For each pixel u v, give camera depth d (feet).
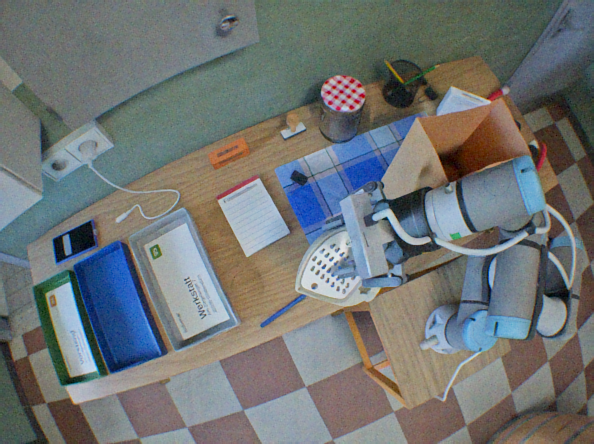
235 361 4.873
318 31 1.906
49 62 0.938
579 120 5.460
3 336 4.539
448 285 2.799
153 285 2.353
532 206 0.994
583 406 4.342
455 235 1.226
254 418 4.661
